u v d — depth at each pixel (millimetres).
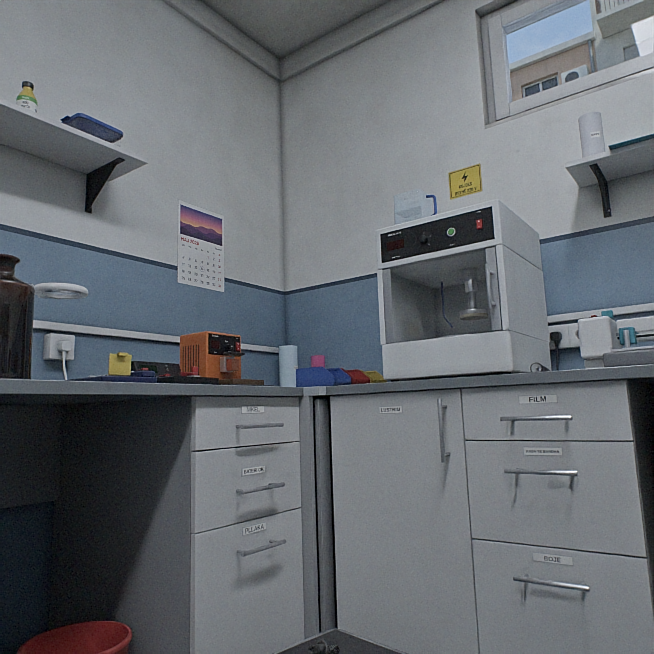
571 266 1994
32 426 1697
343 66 2740
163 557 1411
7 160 1763
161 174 2261
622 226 1907
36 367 1760
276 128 2922
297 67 2895
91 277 1952
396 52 2556
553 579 1295
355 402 1678
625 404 1245
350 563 1628
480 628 1383
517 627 1331
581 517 1274
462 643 1406
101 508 1595
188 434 1404
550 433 1334
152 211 2202
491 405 1427
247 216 2655
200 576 1349
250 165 2717
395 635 1518
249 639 1452
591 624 1238
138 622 1442
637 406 1343
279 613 1554
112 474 1581
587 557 1258
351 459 1665
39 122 1633
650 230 1855
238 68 2731
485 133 2248
